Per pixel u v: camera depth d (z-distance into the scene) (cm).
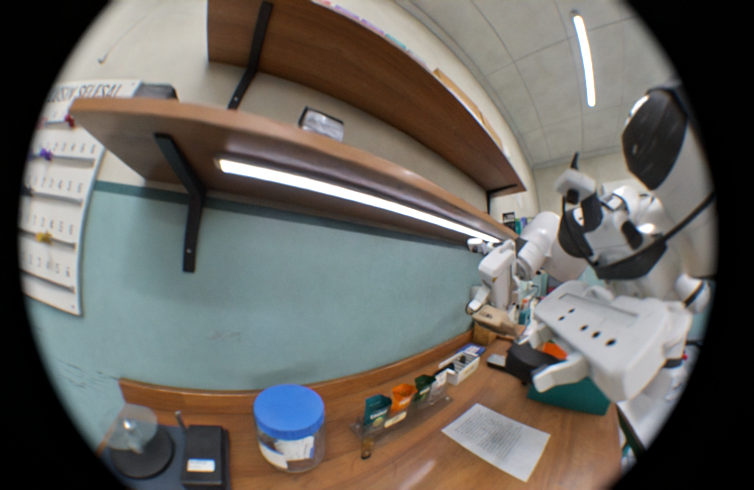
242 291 26.2
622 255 8.0
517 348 14.1
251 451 13.4
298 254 32.3
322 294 34.2
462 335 59.8
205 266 23.1
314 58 26.7
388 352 41.9
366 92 36.5
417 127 47.7
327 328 34.0
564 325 11.5
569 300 14.5
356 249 39.2
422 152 55.2
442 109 39.0
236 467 9.6
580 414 12.2
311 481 11.1
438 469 13.3
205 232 23.5
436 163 59.1
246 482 7.9
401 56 25.9
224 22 14.0
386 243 43.8
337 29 20.5
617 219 7.9
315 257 34.1
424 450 17.5
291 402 18.5
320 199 28.6
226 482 6.4
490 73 118.3
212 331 22.3
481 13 64.2
